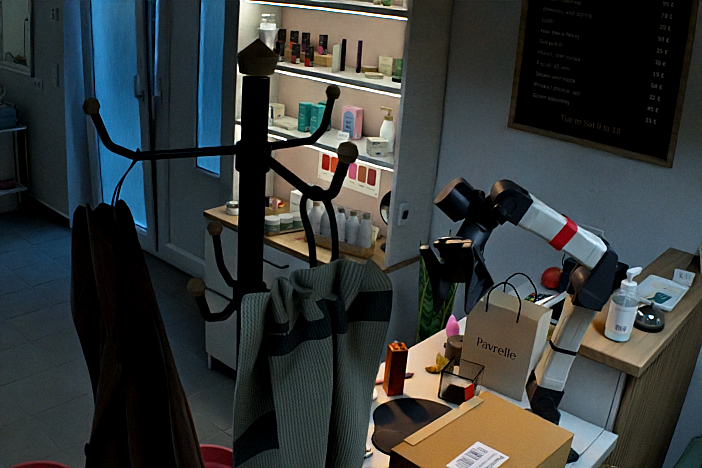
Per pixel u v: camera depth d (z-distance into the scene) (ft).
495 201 4.295
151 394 2.972
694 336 6.524
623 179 7.405
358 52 8.981
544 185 8.067
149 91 13.832
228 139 11.635
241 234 2.825
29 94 16.464
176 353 11.456
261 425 2.589
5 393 9.827
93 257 2.736
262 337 2.391
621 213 7.498
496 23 8.025
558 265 8.151
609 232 7.638
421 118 8.432
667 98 6.863
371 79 8.596
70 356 11.019
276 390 2.488
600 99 7.363
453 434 4.193
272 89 10.463
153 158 2.725
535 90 7.858
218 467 7.786
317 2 8.622
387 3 8.356
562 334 4.595
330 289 2.399
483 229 4.347
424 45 8.087
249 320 2.202
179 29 13.003
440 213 9.134
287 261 9.218
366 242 8.909
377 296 2.513
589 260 4.383
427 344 6.203
